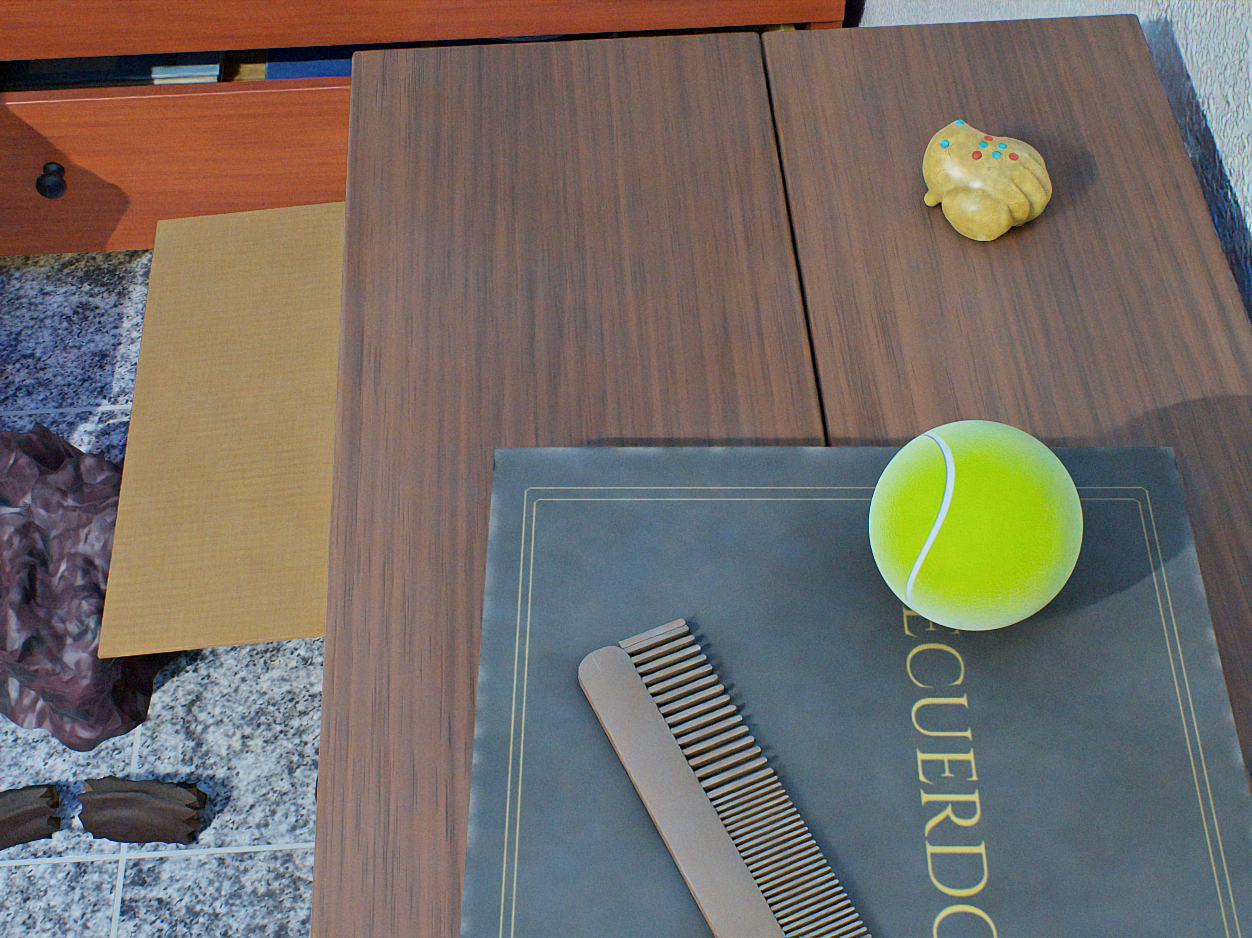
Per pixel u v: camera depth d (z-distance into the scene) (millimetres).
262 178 1820
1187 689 626
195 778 1553
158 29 1744
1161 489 679
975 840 593
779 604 650
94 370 1840
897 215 818
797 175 835
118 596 1361
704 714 623
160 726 1585
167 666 1622
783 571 659
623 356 768
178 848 1513
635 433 742
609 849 592
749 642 641
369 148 851
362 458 737
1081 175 832
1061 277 793
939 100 866
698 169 838
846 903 576
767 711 623
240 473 1424
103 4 1722
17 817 1503
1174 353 765
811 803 602
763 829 592
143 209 1840
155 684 1611
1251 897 579
